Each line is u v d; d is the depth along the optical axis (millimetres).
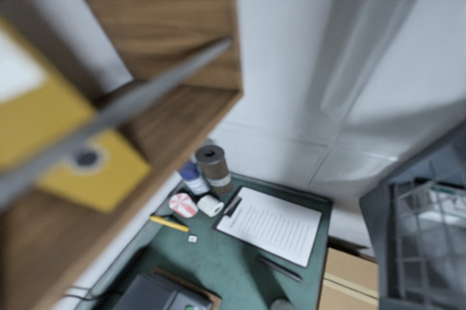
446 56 229
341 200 637
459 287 211
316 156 484
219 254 569
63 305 428
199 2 219
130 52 324
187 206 592
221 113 272
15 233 166
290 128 431
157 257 579
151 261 572
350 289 725
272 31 274
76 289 445
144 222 592
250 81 361
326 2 226
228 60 270
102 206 166
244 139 535
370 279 742
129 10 259
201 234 617
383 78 274
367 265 775
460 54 223
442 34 214
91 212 174
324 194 644
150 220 596
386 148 381
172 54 296
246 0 253
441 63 236
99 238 156
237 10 218
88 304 462
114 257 524
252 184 736
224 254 568
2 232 168
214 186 627
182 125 258
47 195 193
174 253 583
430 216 353
